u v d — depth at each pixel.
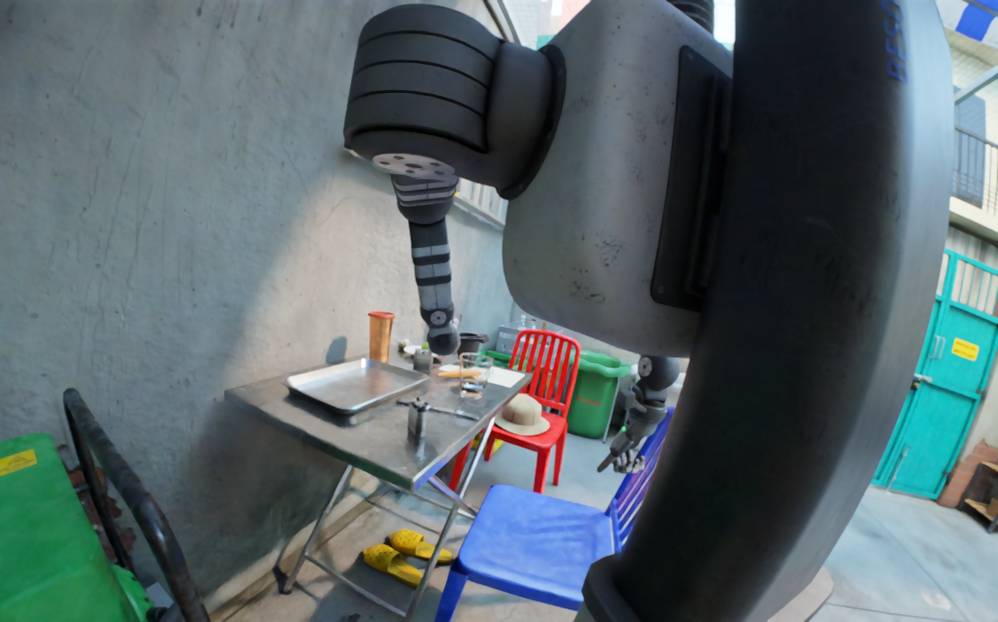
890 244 0.072
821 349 0.092
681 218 0.169
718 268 0.134
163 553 0.214
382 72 0.157
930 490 1.659
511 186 0.246
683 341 0.199
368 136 0.178
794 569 0.123
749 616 0.120
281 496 0.990
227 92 0.535
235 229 0.674
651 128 0.148
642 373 0.510
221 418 0.752
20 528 0.172
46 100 0.256
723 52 0.145
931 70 0.058
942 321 1.465
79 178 0.352
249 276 0.745
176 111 0.460
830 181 0.082
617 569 0.185
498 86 0.172
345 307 1.098
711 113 0.151
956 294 2.176
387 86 0.159
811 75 0.078
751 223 0.115
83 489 0.392
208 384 0.703
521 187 0.225
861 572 1.072
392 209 1.184
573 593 0.660
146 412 0.568
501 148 0.196
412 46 0.150
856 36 0.058
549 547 0.803
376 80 0.160
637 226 0.163
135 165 0.432
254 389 0.741
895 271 0.074
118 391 0.506
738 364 0.123
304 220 0.851
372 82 0.161
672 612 0.139
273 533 0.975
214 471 0.751
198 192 0.566
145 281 0.518
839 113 0.073
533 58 0.171
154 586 0.539
